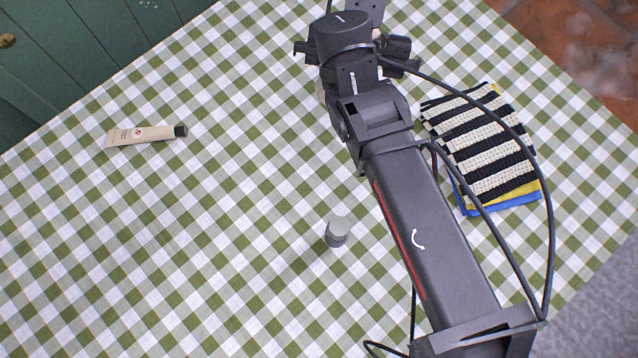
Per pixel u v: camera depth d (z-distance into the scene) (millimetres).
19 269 798
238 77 908
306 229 824
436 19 951
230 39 932
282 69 914
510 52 931
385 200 424
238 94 898
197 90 899
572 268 809
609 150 873
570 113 894
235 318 779
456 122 848
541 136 880
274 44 930
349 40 473
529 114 892
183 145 866
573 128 885
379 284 798
